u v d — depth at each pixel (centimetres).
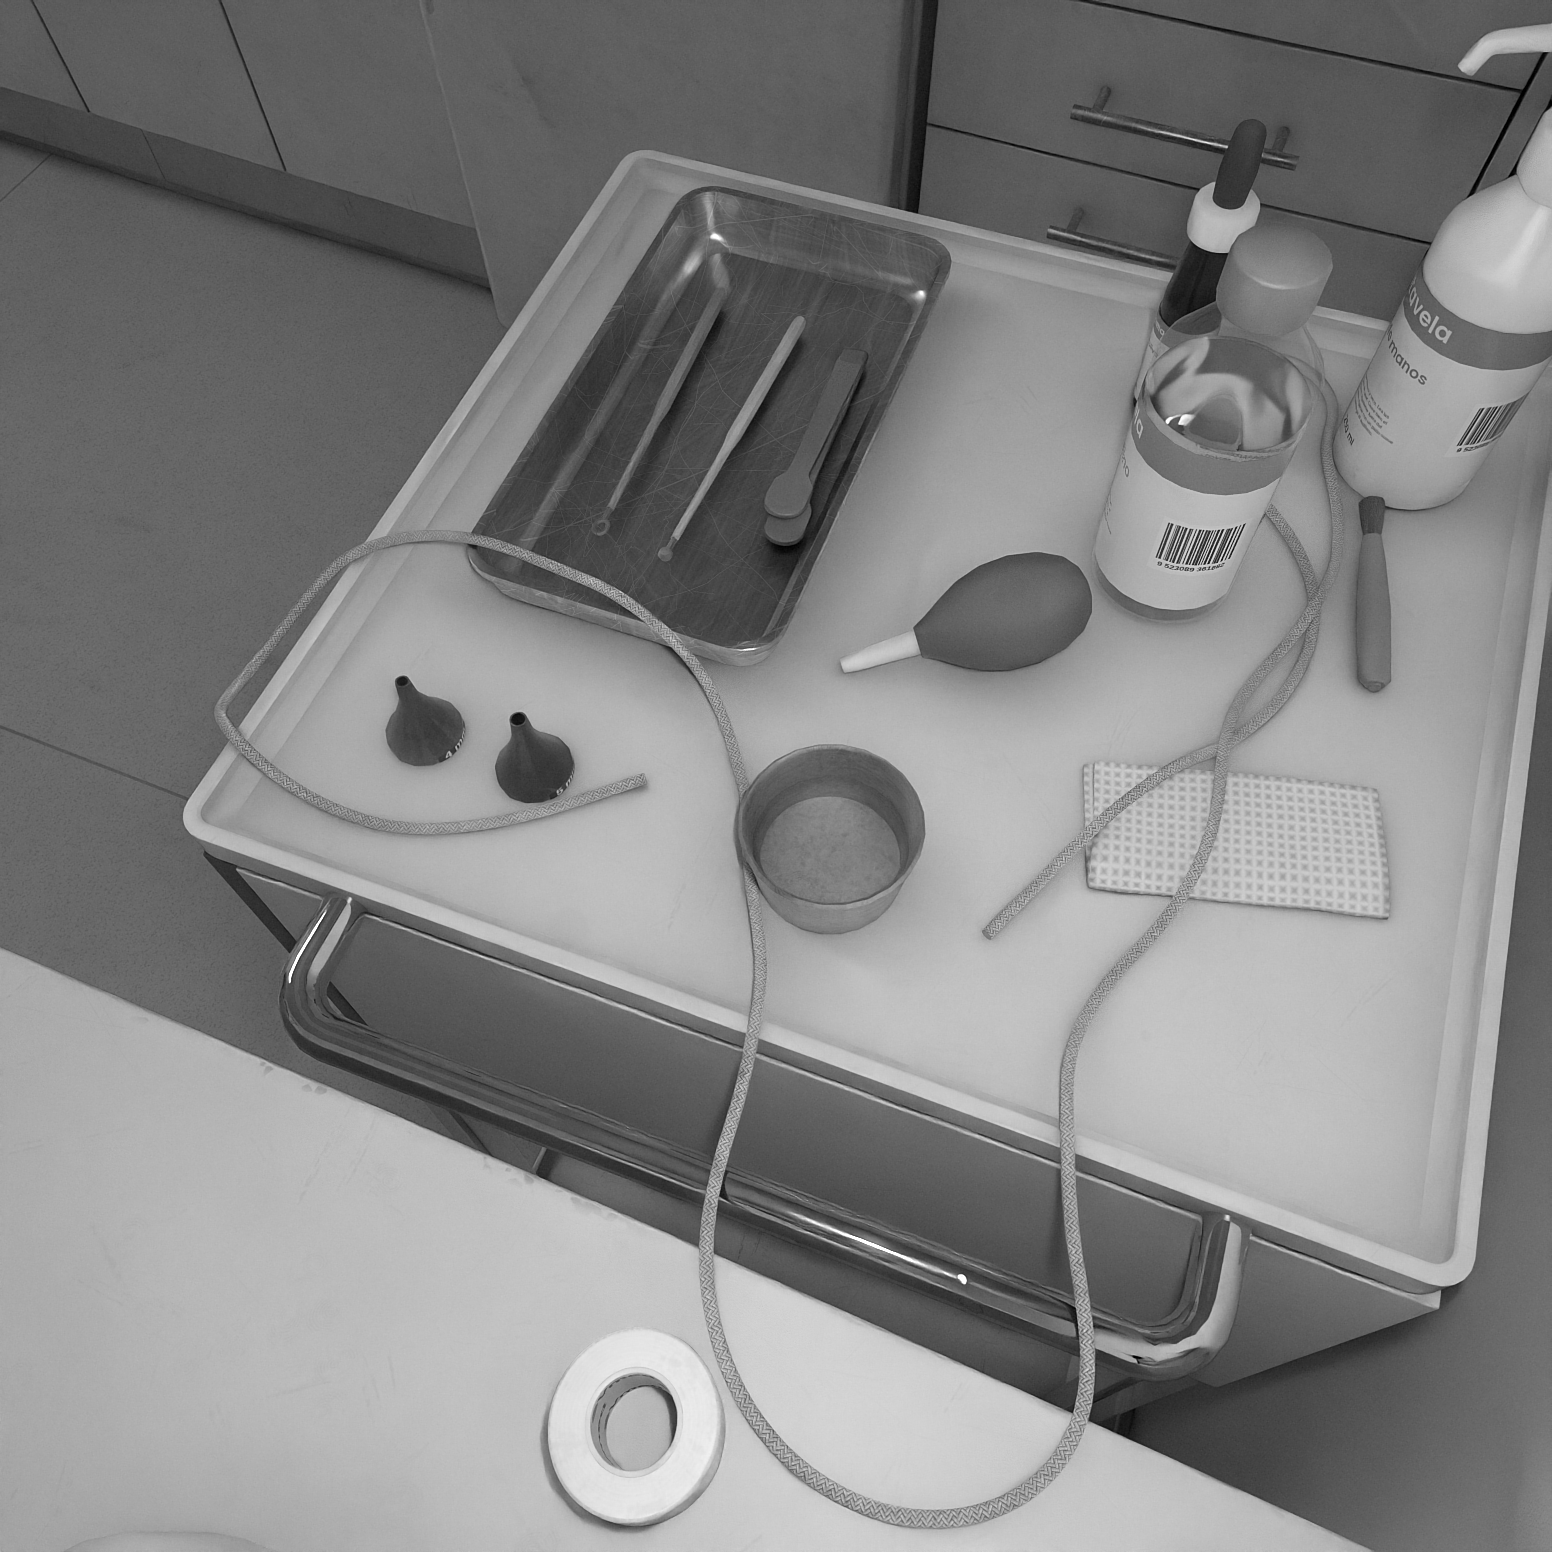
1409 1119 42.2
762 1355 37.8
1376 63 110.3
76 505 163.5
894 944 45.3
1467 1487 47.1
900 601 52.5
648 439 55.8
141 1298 38.7
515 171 149.9
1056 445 56.6
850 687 50.5
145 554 159.7
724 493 55.2
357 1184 40.2
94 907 136.8
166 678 150.8
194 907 136.7
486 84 141.8
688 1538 35.6
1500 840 45.9
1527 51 40.4
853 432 56.9
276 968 133.3
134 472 166.1
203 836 46.1
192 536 161.1
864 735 49.4
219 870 49.5
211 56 159.8
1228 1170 41.5
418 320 179.5
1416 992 44.3
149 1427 37.1
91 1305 38.6
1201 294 51.2
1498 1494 44.9
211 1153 40.7
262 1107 41.4
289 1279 38.9
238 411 171.3
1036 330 60.0
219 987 132.4
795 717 49.8
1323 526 54.3
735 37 125.8
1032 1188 45.5
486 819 47.3
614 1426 36.9
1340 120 114.8
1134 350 59.3
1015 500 55.1
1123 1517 35.8
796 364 58.9
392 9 143.8
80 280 183.3
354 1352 37.9
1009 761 48.8
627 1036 48.0
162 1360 37.9
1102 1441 36.7
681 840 47.3
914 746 49.2
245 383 173.7
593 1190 102.7
